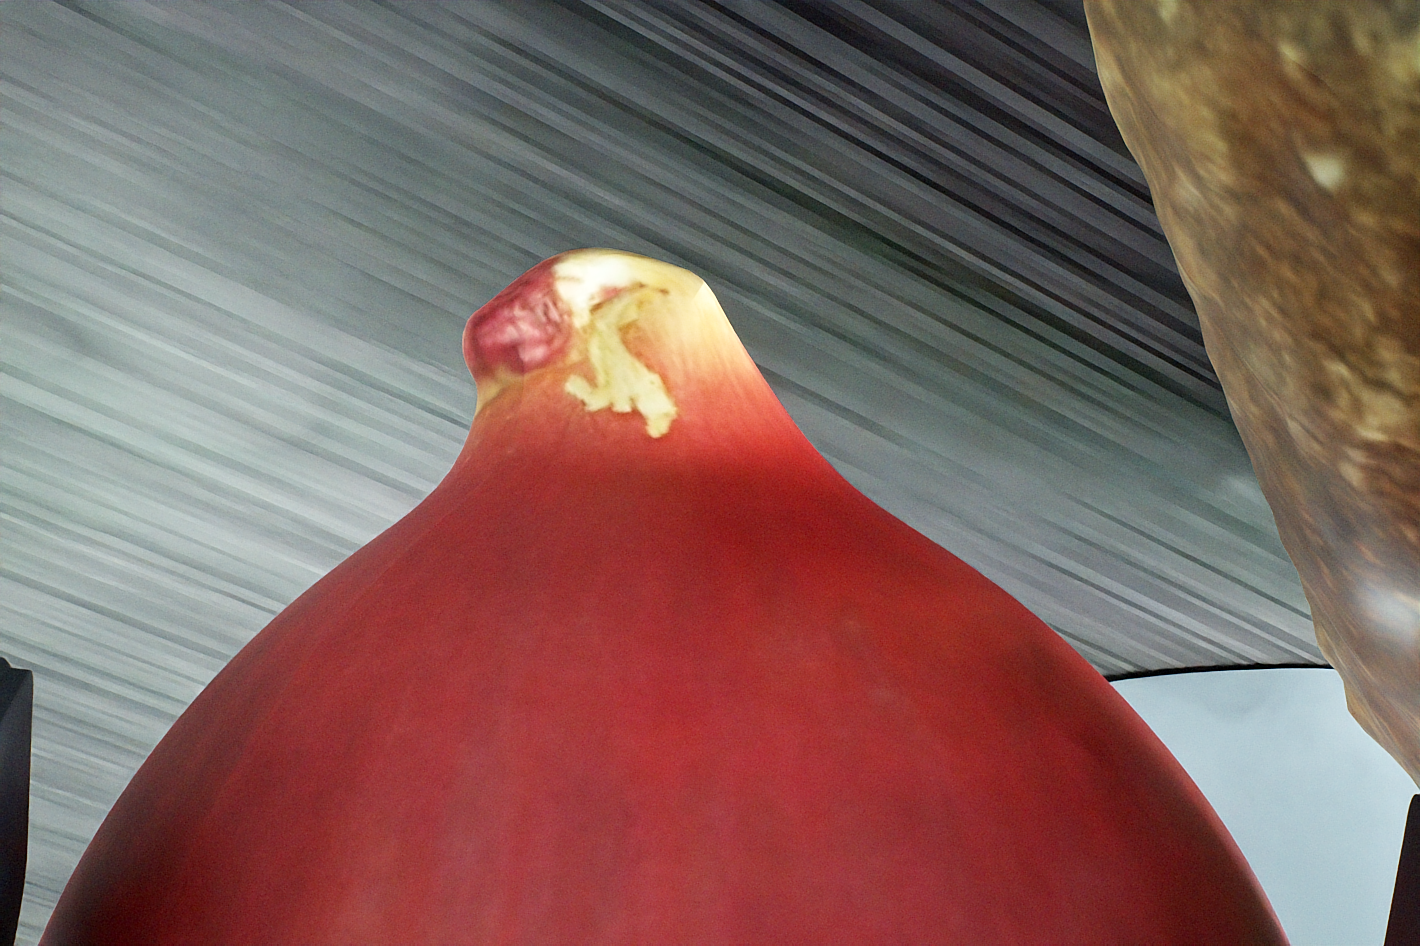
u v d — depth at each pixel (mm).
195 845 153
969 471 261
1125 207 236
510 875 145
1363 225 158
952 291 242
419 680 154
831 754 150
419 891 145
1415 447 166
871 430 256
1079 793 154
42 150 223
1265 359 172
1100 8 170
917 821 148
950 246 238
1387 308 161
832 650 155
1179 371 252
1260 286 169
